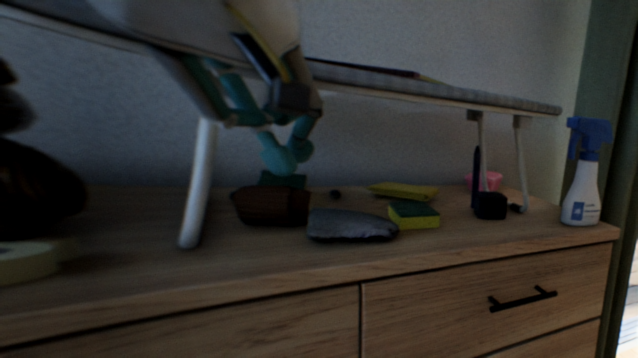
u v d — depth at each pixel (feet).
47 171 1.460
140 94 2.076
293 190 1.724
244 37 0.812
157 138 2.131
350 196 2.348
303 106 0.793
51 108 2.004
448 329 1.756
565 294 2.181
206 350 1.251
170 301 1.161
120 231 1.533
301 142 1.297
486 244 1.755
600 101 2.795
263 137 1.200
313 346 1.423
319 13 2.331
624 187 3.081
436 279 1.643
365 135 2.637
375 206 2.189
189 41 0.814
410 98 1.477
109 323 1.126
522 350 2.094
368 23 2.479
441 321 1.721
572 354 2.375
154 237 1.497
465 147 3.092
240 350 1.298
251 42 0.813
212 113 1.013
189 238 1.346
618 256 3.243
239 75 1.133
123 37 1.087
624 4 2.630
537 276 2.005
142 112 2.091
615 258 3.237
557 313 2.184
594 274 2.289
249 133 2.293
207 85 0.941
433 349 1.739
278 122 1.296
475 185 2.344
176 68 0.882
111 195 1.917
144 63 2.061
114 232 1.521
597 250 2.242
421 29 2.667
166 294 1.153
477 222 2.091
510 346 2.058
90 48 2.003
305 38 2.322
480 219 2.156
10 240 1.426
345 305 1.447
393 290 1.541
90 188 1.987
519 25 3.088
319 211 1.521
